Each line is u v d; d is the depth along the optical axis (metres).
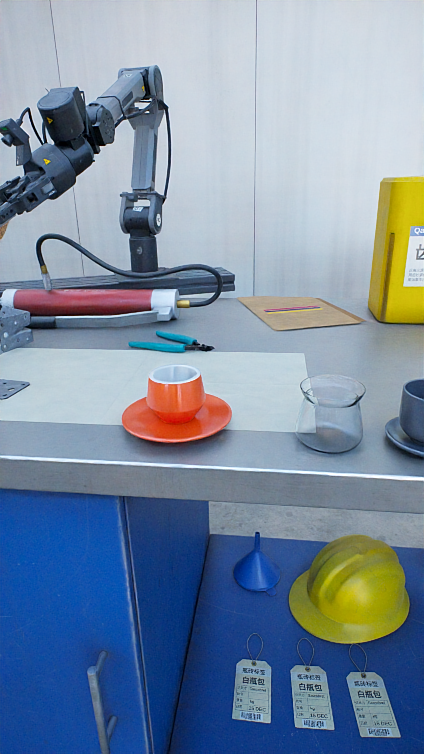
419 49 2.096
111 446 0.490
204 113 2.301
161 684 0.762
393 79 2.150
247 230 2.478
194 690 0.924
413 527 1.614
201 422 0.510
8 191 0.763
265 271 2.545
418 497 0.433
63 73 2.316
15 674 0.669
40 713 0.695
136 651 0.620
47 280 0.931
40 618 0.618
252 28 2.148
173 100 2.298
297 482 0.443
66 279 1.139
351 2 2.066
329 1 2.074
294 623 1.057
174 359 0.724
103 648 0.624
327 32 2.117
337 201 2.370
